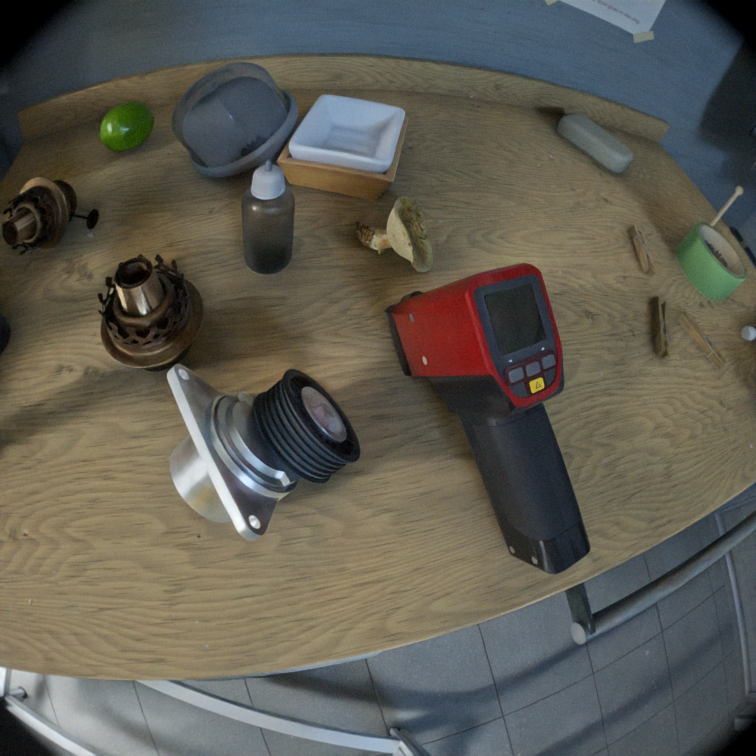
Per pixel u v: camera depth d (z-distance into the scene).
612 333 0.363
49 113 0.350
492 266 0.368
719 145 0.677
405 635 0.228
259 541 0.239
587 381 0.332
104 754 0.589
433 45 0.465
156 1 0.303
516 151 0.474
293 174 0.352
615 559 0.269
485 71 0.488
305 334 0.305
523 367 0.211
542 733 0.894
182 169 0.365
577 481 0.292
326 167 0.338
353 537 0.250
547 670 0.991
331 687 0.901
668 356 0.356
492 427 0.230
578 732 0.899
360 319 0.319
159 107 0.415
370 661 0.950
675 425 0.332
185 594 0.215
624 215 0.462
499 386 0.207
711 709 0.934
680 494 0.302
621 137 0.592
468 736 0.877
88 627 0.189
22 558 0.195
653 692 0.971
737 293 0.459
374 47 0.455
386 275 0.342
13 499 0.210
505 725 0.903
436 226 0.378
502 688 0.955
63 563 0.203
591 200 0.459
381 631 0.227
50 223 0.268
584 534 0.229
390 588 0.240
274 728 0.719
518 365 0.210
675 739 0.879
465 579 0.249
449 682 0.949
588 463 0.300
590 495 0.288
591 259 0.404
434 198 0.397
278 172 0.255
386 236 0.334
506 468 0.229
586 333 0.355
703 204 0.559
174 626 0.205
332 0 0.377
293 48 0.431
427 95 0.507
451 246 0.370
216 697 0.739
